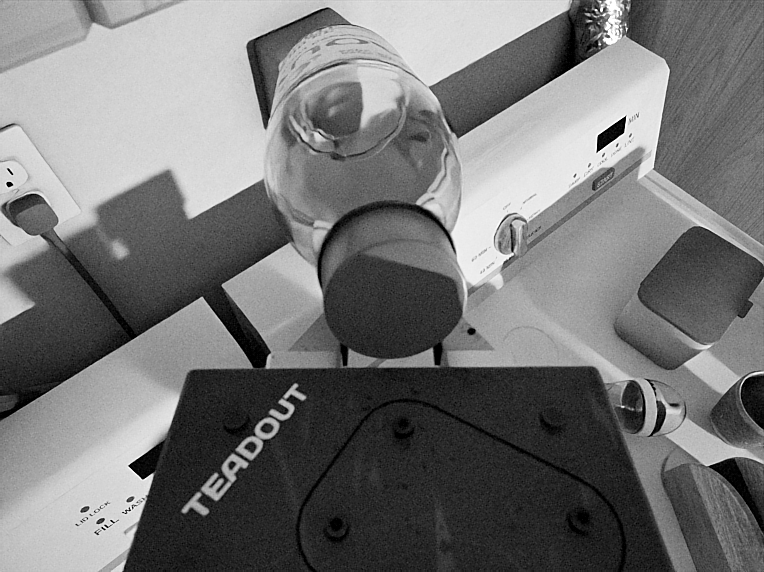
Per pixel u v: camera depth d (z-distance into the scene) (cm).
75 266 55.5
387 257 14.1
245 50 53.5
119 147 51.7
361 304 14.9
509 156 70.1
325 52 25.1
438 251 14.2
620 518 11.2
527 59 91.7
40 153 47.0
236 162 63.2
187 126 55.2
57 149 47.7
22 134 44.3
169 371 53.5
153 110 51.4
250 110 59.2
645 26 95.5
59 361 66.5
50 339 62.9
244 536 11.0
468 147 70.9
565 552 10.7
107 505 52.7
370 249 13.9
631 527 11.1
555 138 72.6
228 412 13.0
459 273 14.7
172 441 12.6
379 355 16.0
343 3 57.6
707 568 58.7
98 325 66.7
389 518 11.2
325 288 14.6
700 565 59.9
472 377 13.9
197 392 13.6
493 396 13.5
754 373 63.9
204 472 12.0
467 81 84.0
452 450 12.4
